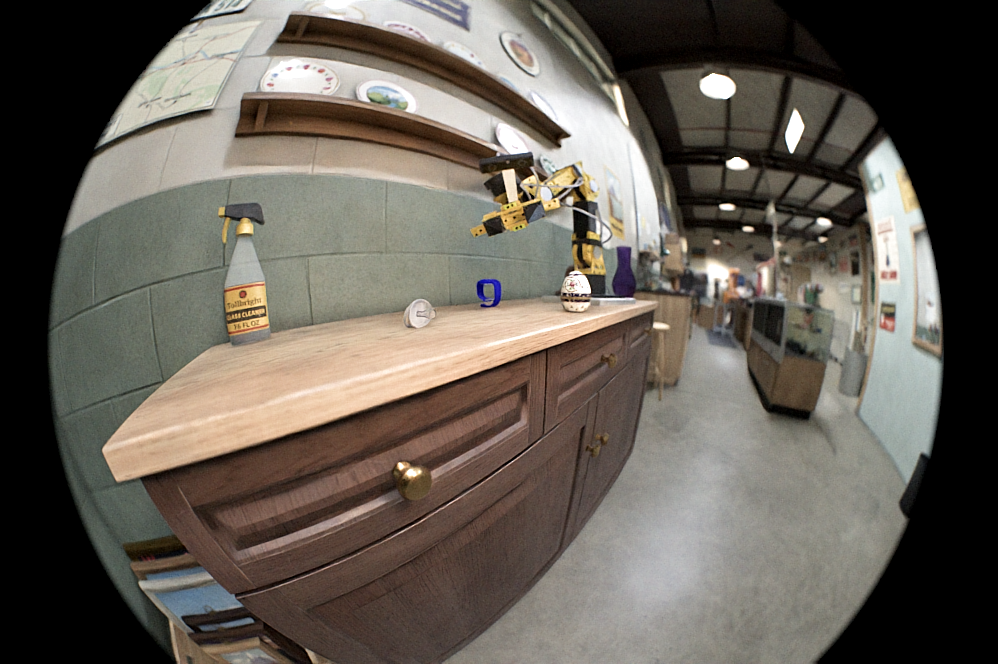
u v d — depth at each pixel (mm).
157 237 163
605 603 509
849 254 1277
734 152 2599
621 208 1889
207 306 302
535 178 525
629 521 841
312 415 139
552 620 484
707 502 805
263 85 197
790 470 720
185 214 208
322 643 125
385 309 630
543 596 578
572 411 464
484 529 325
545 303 776
